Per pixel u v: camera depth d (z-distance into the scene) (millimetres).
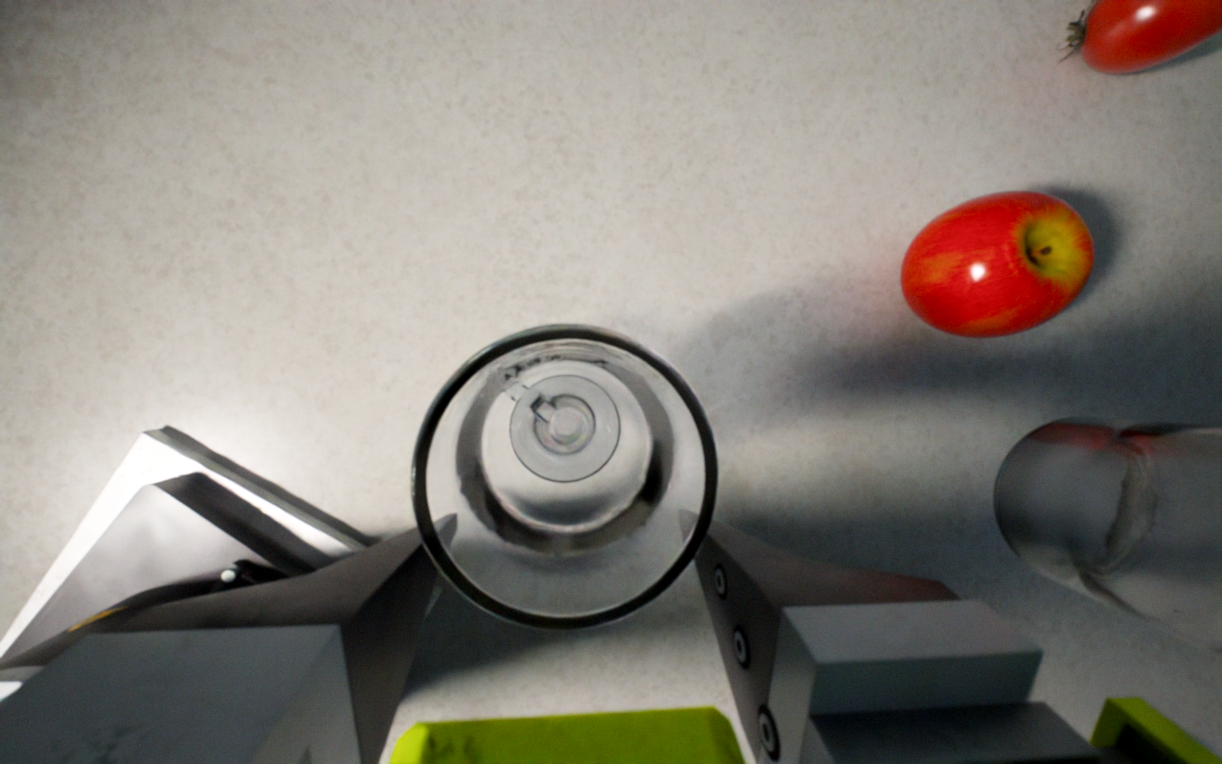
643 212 258
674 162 259
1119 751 68
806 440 272
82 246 228
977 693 69
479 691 255
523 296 252
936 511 282
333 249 241
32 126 225
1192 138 295
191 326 234
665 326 261
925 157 275
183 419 235
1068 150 286
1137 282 293
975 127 278
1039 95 283
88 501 231
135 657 63
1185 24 238
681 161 260
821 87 267
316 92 238
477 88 247
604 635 261
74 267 228
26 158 225
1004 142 281
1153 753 67
